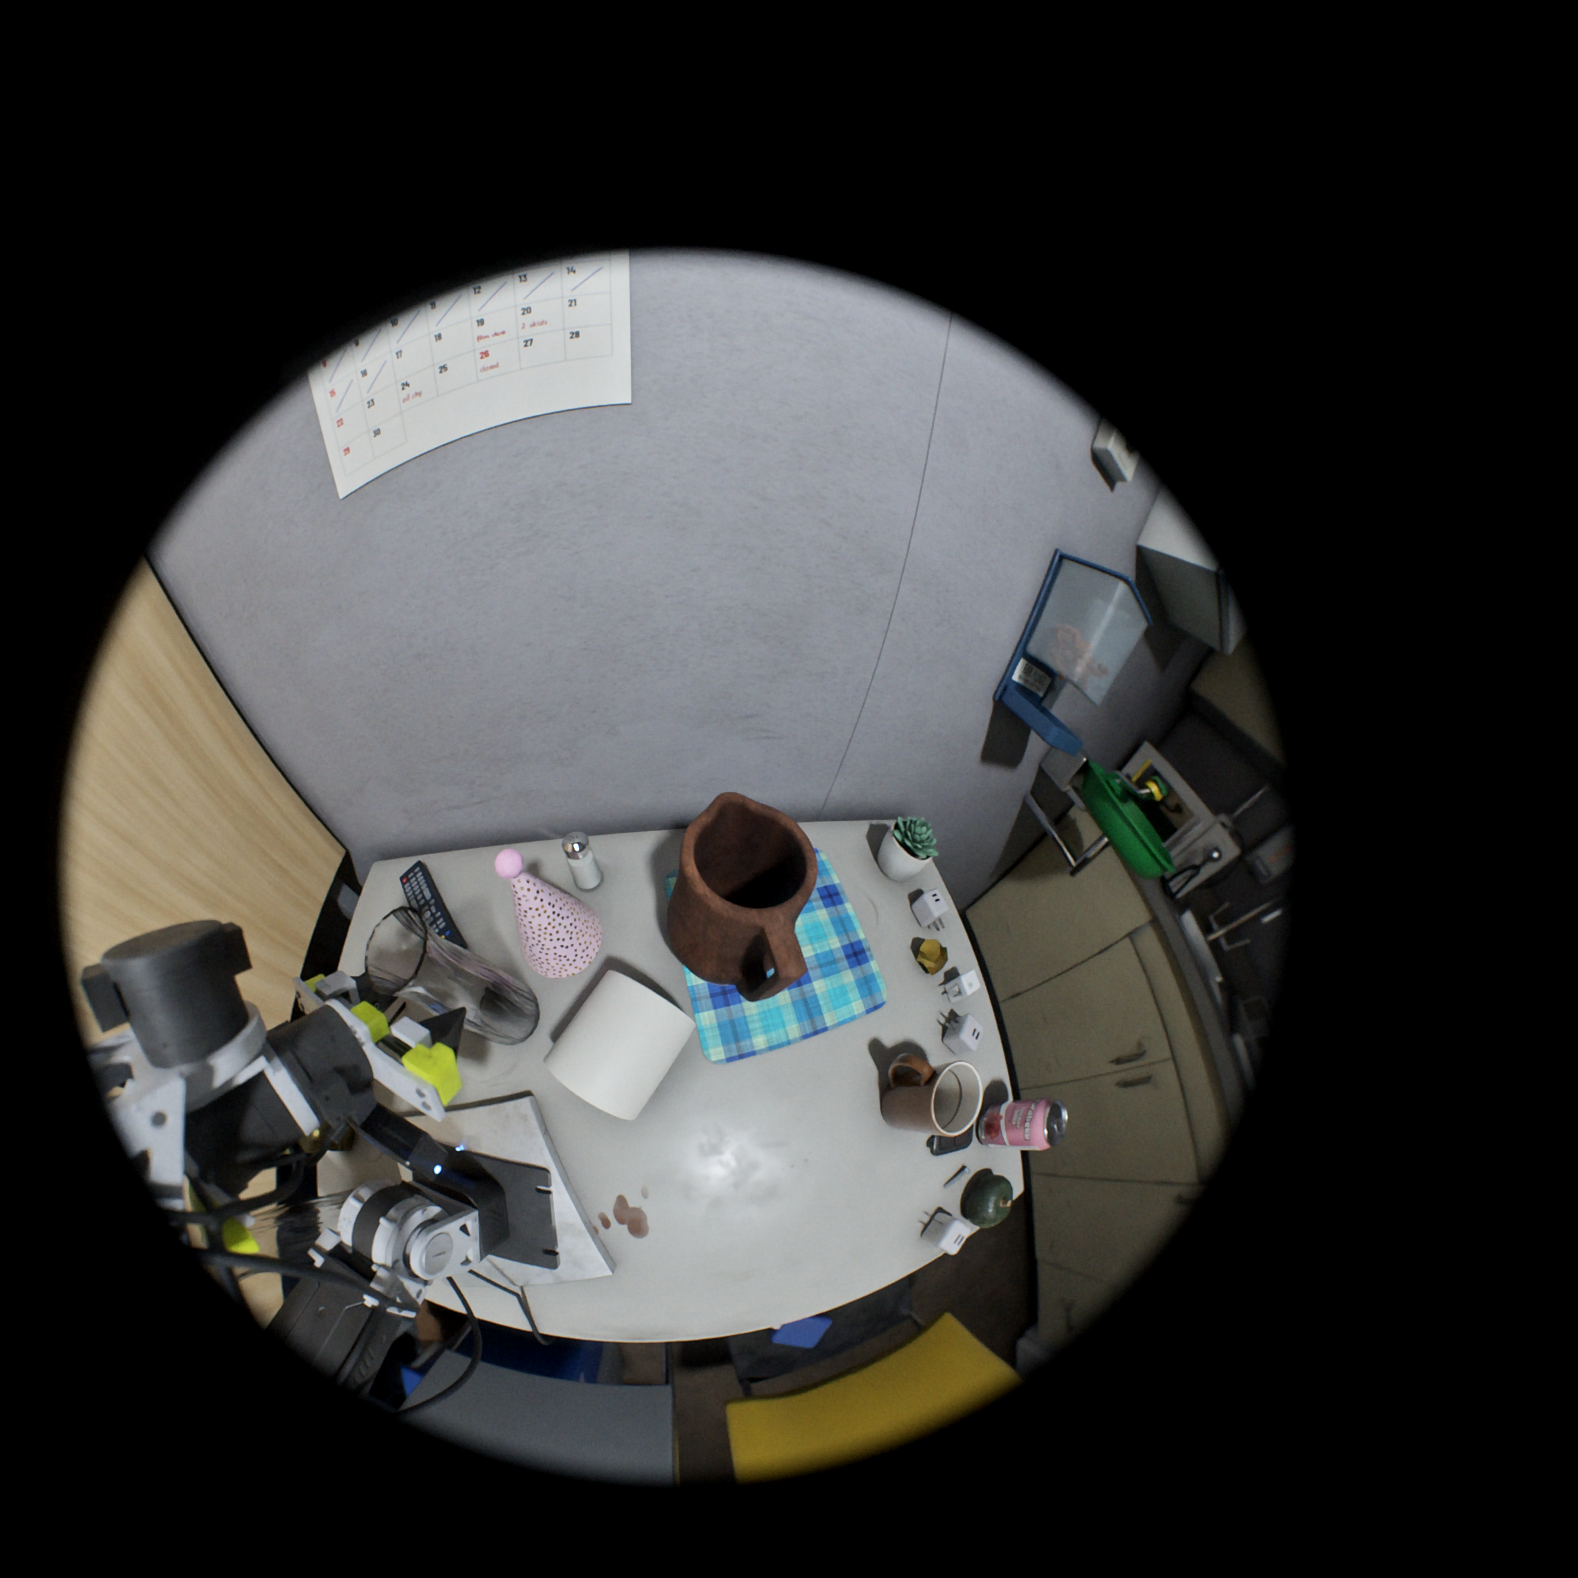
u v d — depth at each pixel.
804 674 0.311
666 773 0.422
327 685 0.197
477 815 0.435
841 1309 0.173
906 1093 0.225
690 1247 0.175
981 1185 0.144
